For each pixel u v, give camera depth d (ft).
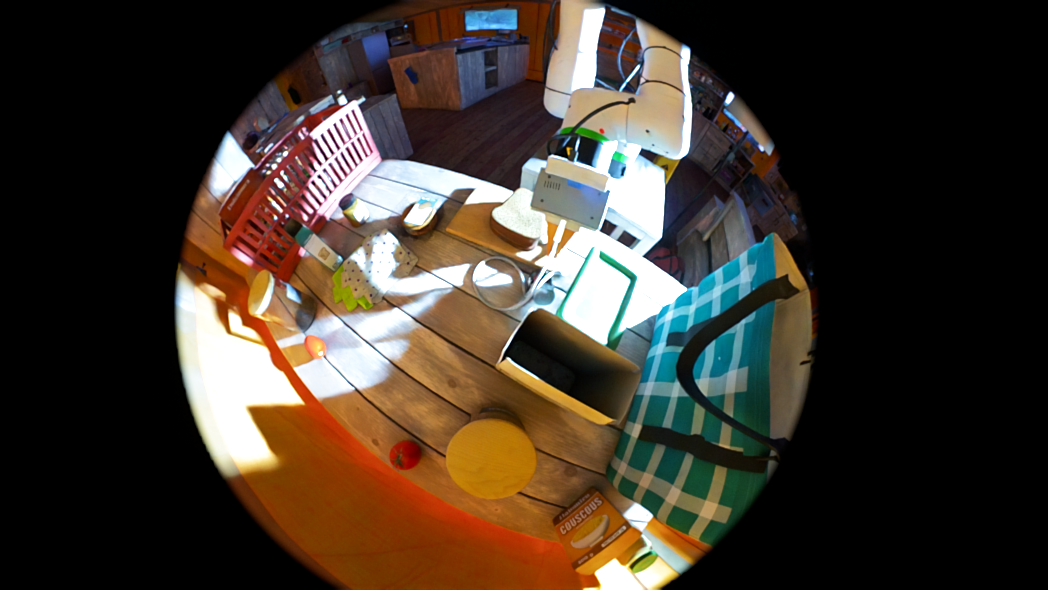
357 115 1.253
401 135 5.049
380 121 4.063
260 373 0.986
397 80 5.766
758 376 0.300
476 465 0.659
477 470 0.652
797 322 0.334
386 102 3.706
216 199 0.714
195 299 0.514
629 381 0.659
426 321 1.401
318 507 0.497
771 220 4.587
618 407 0.627
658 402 0.890
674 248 4.884
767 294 0.313
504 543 0.941
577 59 0.825
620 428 1.179
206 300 0.690
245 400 0.643
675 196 5.605
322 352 1.262
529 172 1.809
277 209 1.505
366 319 1.402
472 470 0.652
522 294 1.453
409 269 1.500
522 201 1.422
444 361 1.323
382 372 1.299
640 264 1.527
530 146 6.007
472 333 1.378
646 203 1.696
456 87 5.814
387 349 1.342
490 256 1.537
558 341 0.919
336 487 0.728
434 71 5.138
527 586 0.510
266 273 0.911
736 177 5.355
